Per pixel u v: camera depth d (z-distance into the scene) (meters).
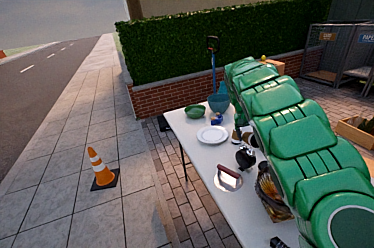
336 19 3.375
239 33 3.124
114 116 3.344
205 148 1.108
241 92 0.387
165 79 3.030
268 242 0.632
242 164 0.896
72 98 4.503
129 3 3.248
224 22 2.942
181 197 1.709
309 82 3.579
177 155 2.223
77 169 2.220
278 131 0.293
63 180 2.086
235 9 2.908
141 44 2.698
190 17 2.732
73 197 1.859
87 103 4.080
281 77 0.364
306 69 3.840
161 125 2.695
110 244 1.417
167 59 2.933
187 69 3.127
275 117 0.309
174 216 1.556
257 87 0.372
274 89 0.346
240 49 3.276
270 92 0.345
